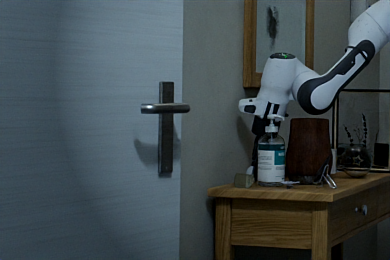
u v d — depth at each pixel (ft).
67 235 5.744
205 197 8.968
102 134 6.013
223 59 9.338
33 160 5.498
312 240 8.685
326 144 9.332
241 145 9.792
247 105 9.322
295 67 9.364
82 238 5.858
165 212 6.582
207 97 8.991
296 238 8.750
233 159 9.597
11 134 5.350
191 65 8.656
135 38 6.291
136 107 6.304
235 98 9.632
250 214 8.866
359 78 14.062
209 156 9.046
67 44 5.736
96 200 5.967
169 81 6.583
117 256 6.145
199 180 8.839
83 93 5.860
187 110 6.434
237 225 8.896
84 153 5.870
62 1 5.697
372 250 14.870
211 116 9.081
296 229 8.752
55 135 5.651
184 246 8.552
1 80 5.284
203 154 8.918
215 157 9.178
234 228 8.903
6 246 5.322
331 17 12.712
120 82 6.162
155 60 6.477
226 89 9.414
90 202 5.920
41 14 5.547
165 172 6.536
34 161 5.504
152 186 6.455
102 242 6.018
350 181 9.691
